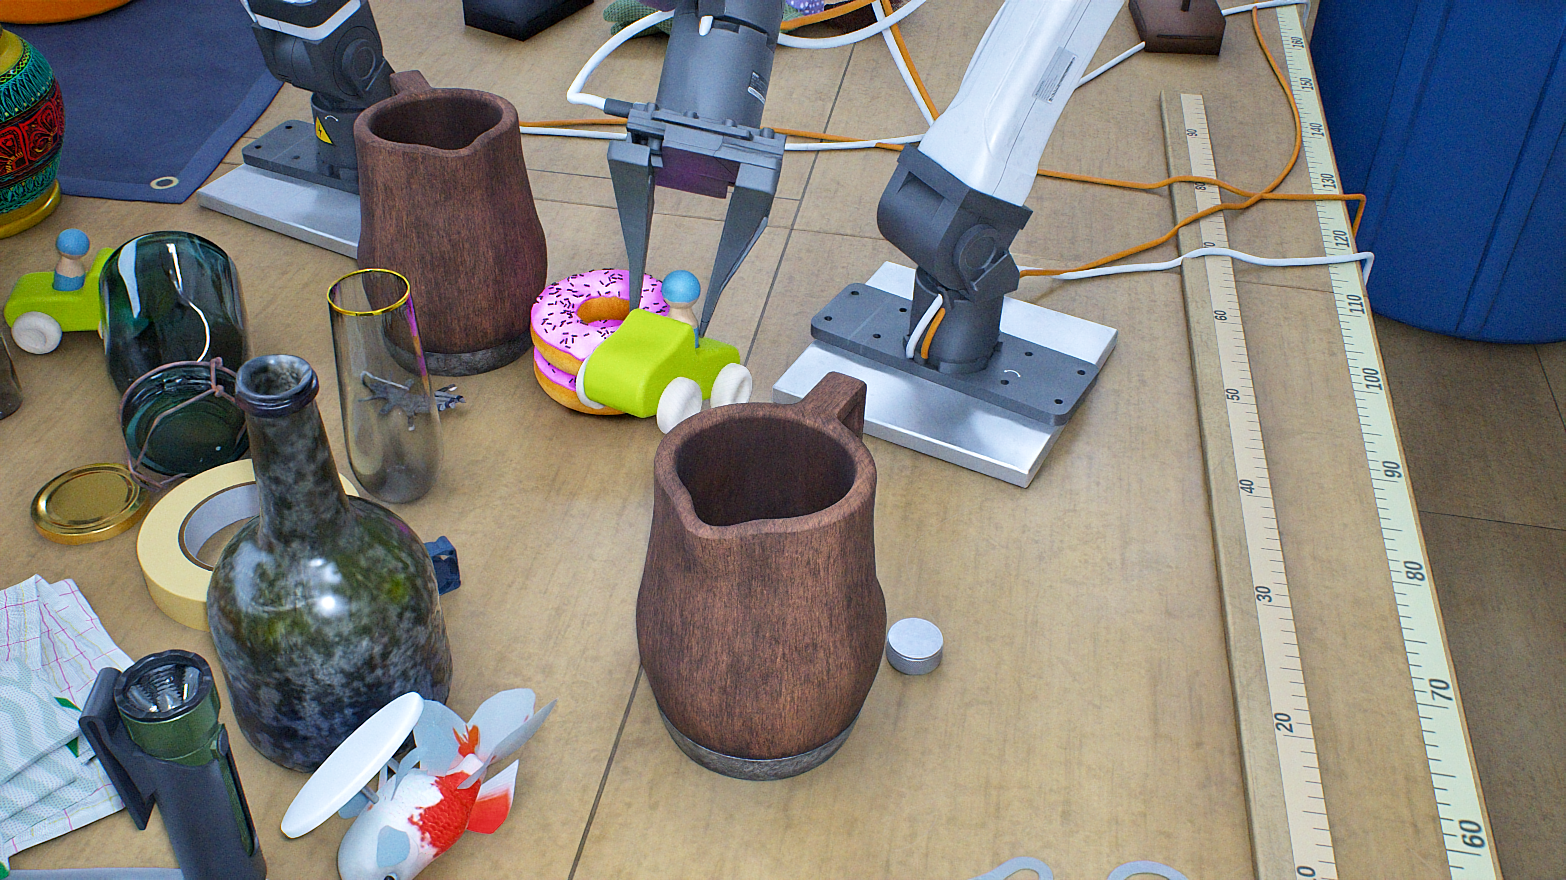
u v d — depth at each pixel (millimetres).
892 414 1010
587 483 969
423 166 949
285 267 1160
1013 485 979
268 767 783
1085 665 856
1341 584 913
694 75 768
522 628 867
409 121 1027
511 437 1004
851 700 756
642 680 838
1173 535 945
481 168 960
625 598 888
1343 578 918
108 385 1037
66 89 1385
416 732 758
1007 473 975
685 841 754
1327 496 978
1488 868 753
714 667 721
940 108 1405
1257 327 1131
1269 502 953
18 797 738
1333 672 856
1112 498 971
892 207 979
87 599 875
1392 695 844
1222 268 1172
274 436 680
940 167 949
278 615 713
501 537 927
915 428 999
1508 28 1938
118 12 1525
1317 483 988
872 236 1220
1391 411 1053
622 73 1445
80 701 804
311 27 1106
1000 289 989
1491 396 2119
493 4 1490
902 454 1001
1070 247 1215
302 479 697
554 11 1524
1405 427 2057
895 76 1456
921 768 795
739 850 751
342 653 721
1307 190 1300
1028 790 785
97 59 1438
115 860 736
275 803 766
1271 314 1145
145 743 636
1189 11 1511
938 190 948
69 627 850
